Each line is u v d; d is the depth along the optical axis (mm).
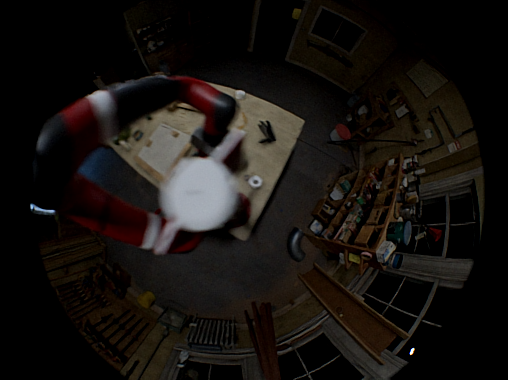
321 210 1596
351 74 1857
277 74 2127
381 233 581
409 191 623
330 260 1618
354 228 949
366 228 709
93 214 113
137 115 126
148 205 1402
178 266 1339
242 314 1325
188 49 1512
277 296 1439
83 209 90
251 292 1411
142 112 134
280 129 851
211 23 1593
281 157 814
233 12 1717
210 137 378
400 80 683
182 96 235
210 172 130
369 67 1321
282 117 873
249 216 719
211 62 2006
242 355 650
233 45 2304
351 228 945
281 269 1515
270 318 1119
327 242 1106
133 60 1273
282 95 1993
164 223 296
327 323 775
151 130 724
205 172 130
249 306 1365
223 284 1386
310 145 1875
